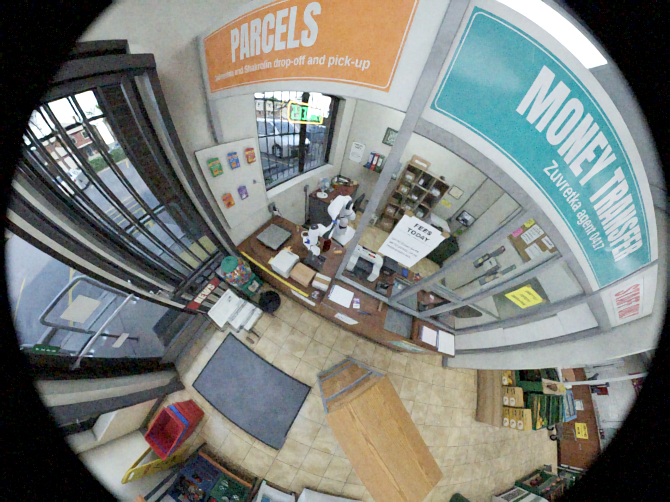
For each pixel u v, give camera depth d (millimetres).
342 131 1982
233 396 829
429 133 255
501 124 148
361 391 654
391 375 1331
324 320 1674
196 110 358
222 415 658
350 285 1088
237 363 1068
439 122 227
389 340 1184
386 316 1023
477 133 195
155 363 552
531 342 548
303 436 741
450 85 154
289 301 1726
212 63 217
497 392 853
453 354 818
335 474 483
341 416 478
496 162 209
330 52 183
